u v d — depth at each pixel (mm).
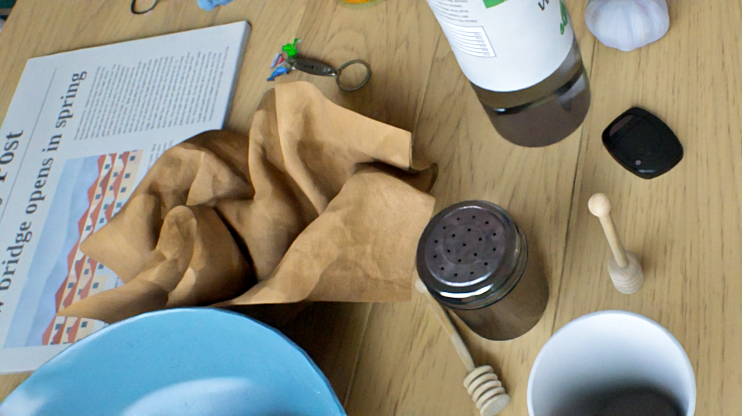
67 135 675
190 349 494
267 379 496
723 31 572
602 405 460
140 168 637
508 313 460
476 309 438
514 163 563
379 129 515
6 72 747
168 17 727
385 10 664
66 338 577
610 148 537
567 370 405
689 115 547
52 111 694
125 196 627
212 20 711
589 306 500
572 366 407
